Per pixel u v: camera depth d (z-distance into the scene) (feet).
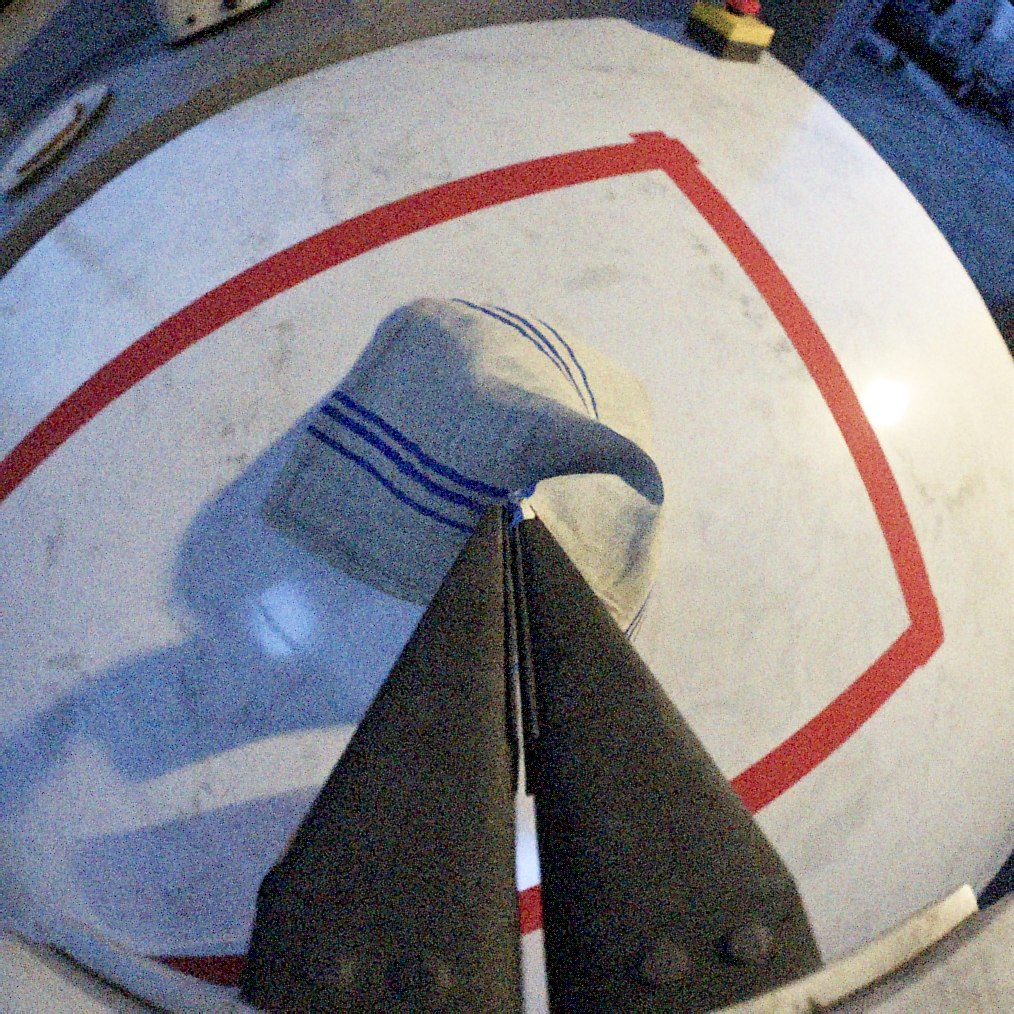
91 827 0.552
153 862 0.559
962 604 0.729
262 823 0.600
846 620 0.705
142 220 0.741
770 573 0.708
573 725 0.178
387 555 0.643
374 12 1.818
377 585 0.660
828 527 0.726
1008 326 2.165
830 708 0.681
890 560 0.728
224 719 0.623
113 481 0.661
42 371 0.677
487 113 0.820
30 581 0.617
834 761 0.668
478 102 0.826
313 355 0.713
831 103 5.227
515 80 0.849
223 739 0.618
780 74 0.977
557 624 0.238
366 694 0.647
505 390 0.475
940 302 0.852
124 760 0.590
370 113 0.807
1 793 0.519
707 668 0.681
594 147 0.817
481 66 0.855
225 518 0.668
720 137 0.861
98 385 0.682
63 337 0.691
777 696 0.680
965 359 0.831
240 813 0.599
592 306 0.753
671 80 0.895
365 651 0.656
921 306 0.837
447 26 2.159
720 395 0.745
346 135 0.792
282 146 0.783
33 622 0.606
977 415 0.807
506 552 0.311
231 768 0.611
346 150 0.785
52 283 0.708
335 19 0.903
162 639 0.632
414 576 0.635
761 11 2.230
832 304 0.800
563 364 0.597
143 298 0.713
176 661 0.630
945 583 0.732
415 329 0.678
